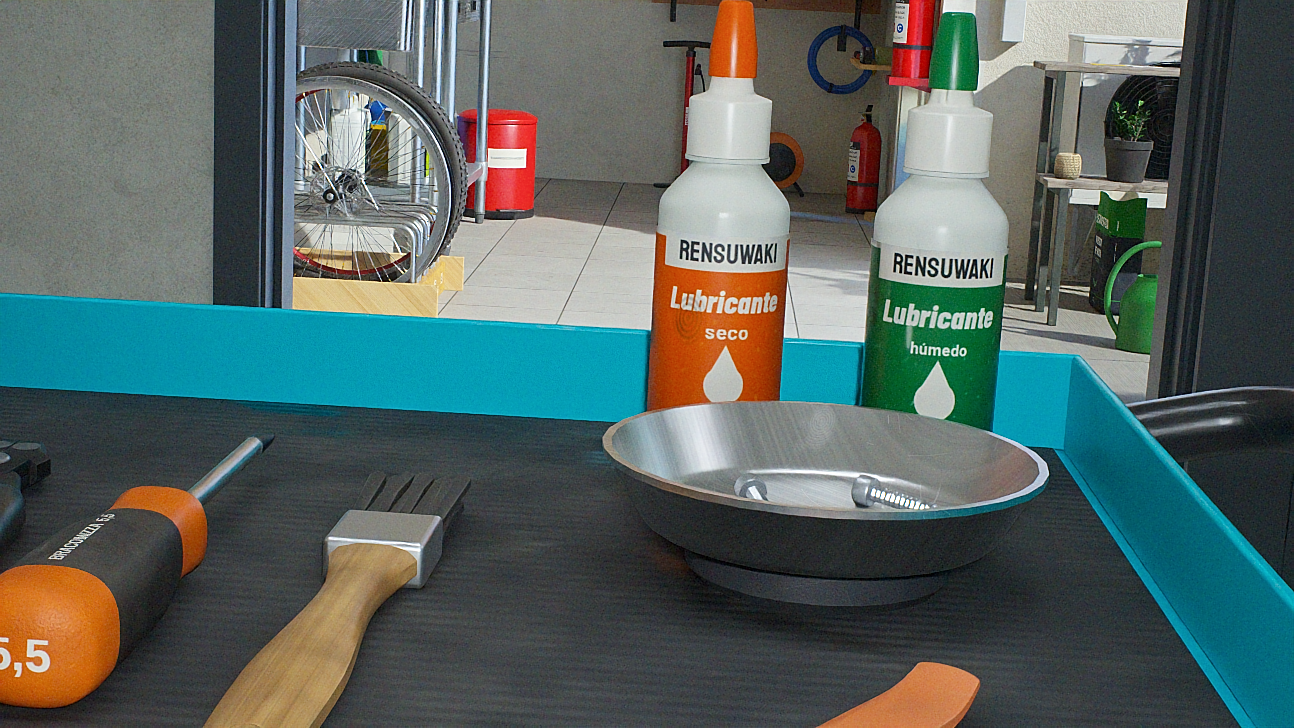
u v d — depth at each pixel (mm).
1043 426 702
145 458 622
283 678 416
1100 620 512
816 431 585
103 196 2299
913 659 475
